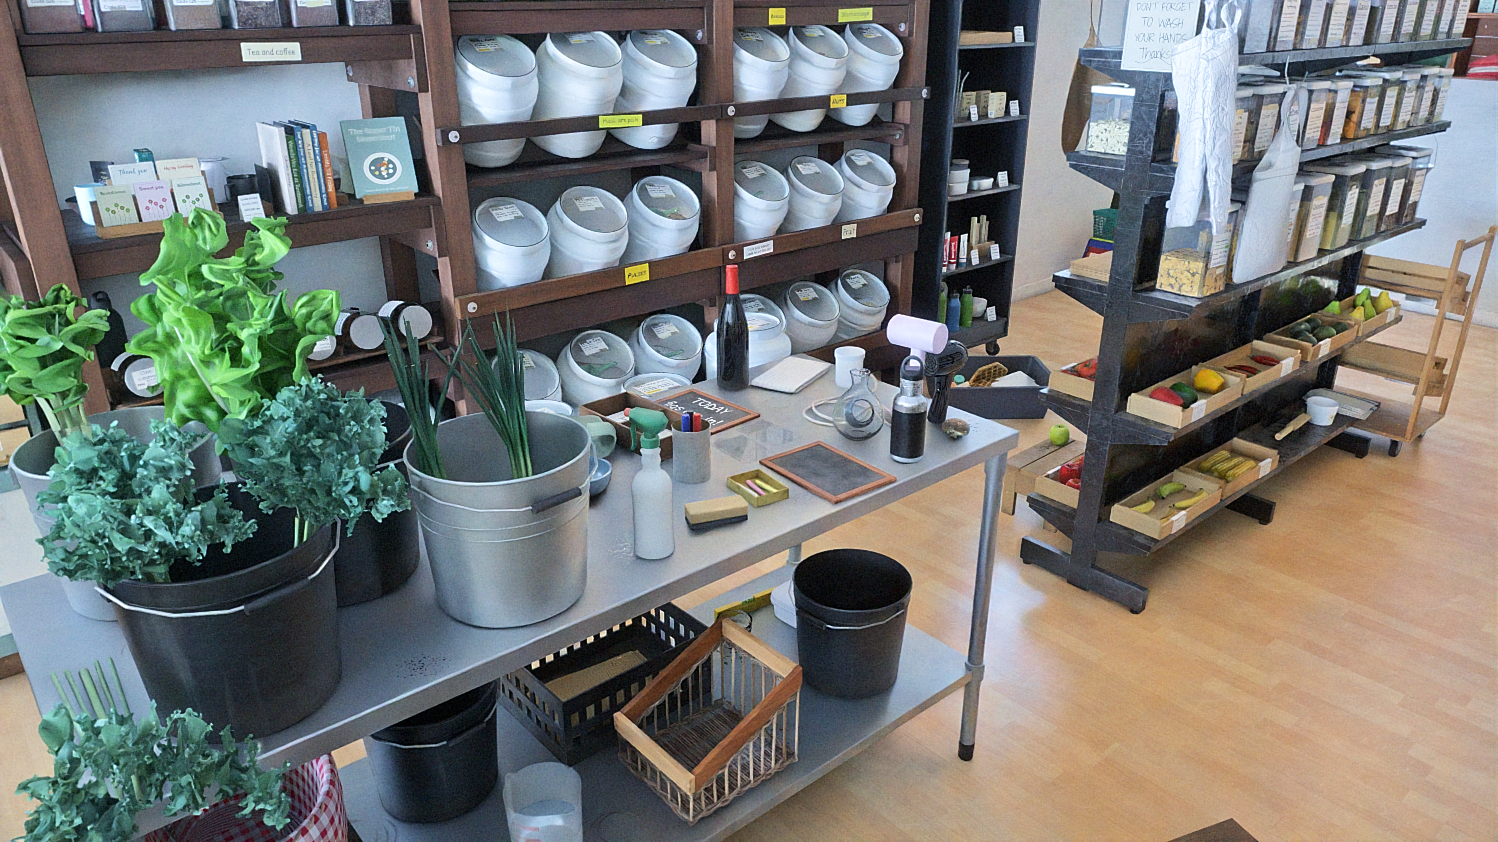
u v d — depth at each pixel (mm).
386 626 1564
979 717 2748
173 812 1105
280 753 1313
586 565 1650
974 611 2429
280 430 1250
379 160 3092
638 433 2121
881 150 5236
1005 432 2251
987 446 2191
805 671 2419
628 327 4519
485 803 2073
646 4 3447
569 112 3400
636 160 3614
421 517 1527
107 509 1123
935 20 4553
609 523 1867
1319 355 3554
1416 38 3344
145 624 1230
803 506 1928
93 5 2504
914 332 2097
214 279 1476
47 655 1493
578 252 3549
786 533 1841
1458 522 3753
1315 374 4209
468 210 3243
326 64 3387
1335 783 2515
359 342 3123
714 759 1989
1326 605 3246
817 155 4956
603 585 1672
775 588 2693
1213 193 2596
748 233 4055
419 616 1589
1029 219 6266
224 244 1573
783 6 3837
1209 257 2818
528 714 2259
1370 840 2345
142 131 3101
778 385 2472
